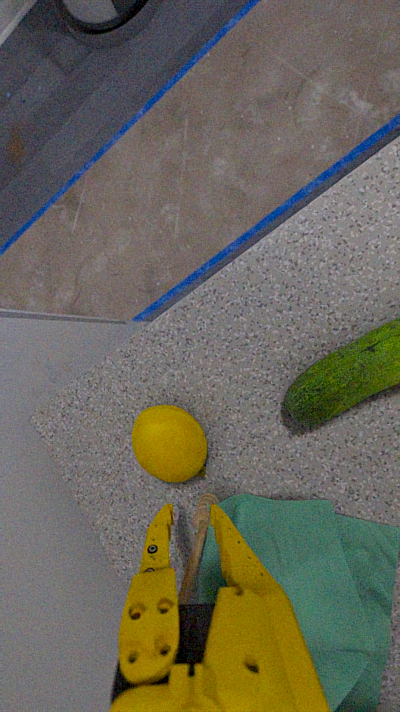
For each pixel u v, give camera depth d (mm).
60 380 382
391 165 186
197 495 231
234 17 1067
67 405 259
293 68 1025
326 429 204
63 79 1262
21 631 196
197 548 177
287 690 71
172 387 232
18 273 1371
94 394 251
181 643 84
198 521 204
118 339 619
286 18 1023
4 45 1331
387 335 162
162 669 73
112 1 1056
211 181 1118
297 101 1027
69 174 1277
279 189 1056
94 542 283
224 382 221
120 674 76
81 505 260
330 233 197
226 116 1092
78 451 258
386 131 962
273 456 214
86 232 1268
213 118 1105
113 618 255
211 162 1115
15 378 320
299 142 1032
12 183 1357
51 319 448
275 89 1043
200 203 1133
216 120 1102
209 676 68
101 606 252
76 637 222
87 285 1279
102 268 1256
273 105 1048
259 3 1043
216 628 80
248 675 70
